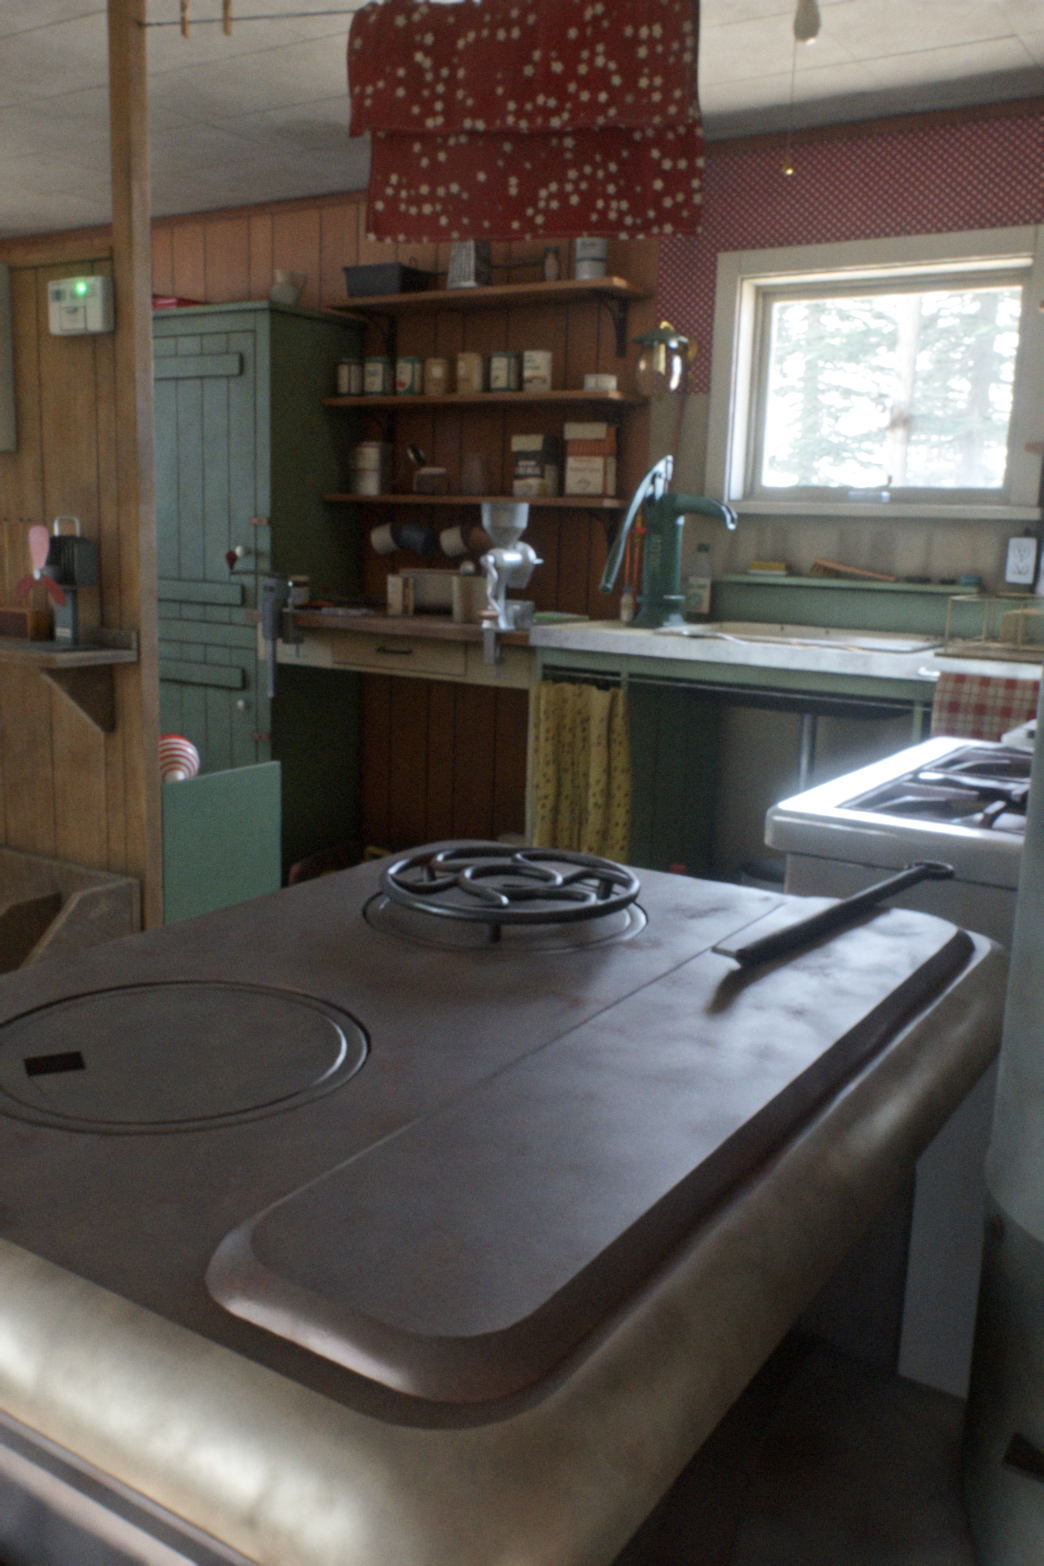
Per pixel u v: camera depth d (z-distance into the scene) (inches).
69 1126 20.87
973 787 48.22
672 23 69.46
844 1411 22.60
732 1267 17.83
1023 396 122.40
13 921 87.16
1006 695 102.39
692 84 69.73
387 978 28.01
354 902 33.49
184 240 176.56
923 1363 44.63
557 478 146.19
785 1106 21.63
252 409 152.08
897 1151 22.78
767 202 133.38
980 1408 20.23
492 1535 13.46
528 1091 21.61
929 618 129.47
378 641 143.93
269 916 32.09
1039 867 18.51
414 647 141.40
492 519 129.78
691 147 72.62
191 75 120.10
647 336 132.46
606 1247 17.01
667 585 131.06
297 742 161.92
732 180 135.01
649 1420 15.28
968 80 114.94
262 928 31.14
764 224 133.86
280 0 102.03
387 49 73.01
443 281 155.48
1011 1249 19.15
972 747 58.84
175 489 160.55
